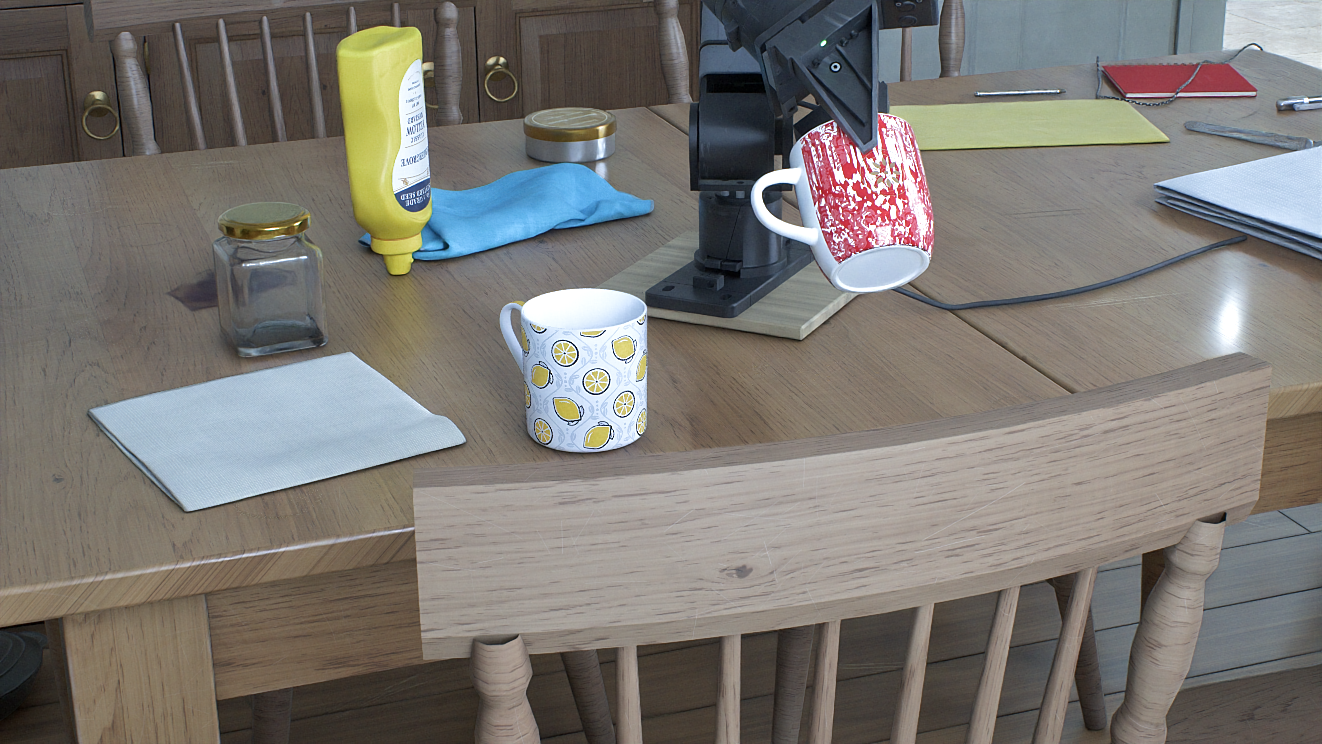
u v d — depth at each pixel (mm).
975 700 1070
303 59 3332
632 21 3501
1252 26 6147
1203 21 4263
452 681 2574
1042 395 1407
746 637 2671
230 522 1233
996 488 989
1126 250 1701
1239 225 1747
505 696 961
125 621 1231
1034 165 1945
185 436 1347
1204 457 1047
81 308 1597
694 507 944
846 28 1331
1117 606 2738
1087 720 2445
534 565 942
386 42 1585
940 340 1509
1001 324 1539
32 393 1432
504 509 930
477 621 949
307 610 1283
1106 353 1480
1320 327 1525
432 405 1402
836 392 1416
